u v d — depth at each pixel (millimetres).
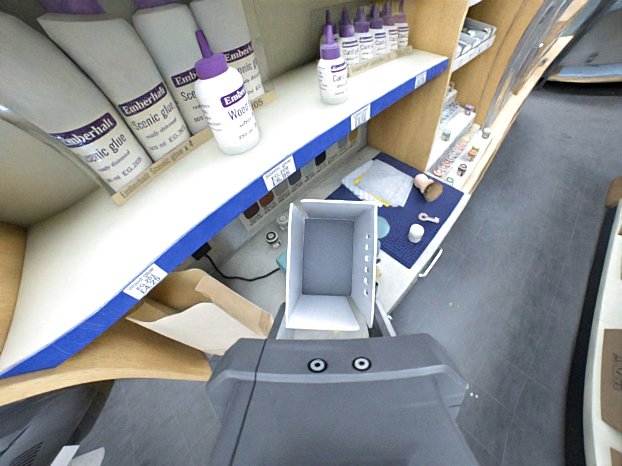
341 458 53
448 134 811
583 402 889
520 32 668
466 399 1012
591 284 1236
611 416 834
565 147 2045
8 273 218
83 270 217
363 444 57
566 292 1243
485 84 836
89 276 211
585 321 1117
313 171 727
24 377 173
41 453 206
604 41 2631
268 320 521
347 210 178
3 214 257
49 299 199
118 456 1019
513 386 1011
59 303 195
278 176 291
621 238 1278
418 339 100
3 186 247
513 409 960
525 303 1248
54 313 189
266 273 614
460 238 1590
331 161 768
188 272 307
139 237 236
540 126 2298
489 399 995
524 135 2218
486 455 885
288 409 71
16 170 245
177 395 1151
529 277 1339
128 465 996
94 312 185
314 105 354
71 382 198
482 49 670
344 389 79
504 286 1338
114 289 199
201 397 1144
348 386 80
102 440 1063
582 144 2045
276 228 696
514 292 1302
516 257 1438
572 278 1288
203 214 244
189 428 1048
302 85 407
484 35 647
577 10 1094
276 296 574
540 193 1731
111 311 198
